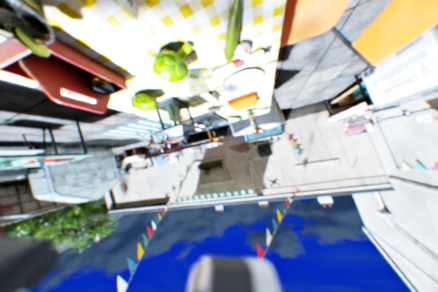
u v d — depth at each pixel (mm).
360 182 3311
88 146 3417
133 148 4728
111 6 262
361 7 1014
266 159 3921
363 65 1961
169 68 367
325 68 1830
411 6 455
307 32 703
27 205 4032
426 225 2672
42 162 1376
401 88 1663
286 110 3726
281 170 3815
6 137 2009
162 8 282
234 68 497
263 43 430
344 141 3374
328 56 1564
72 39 307
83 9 258
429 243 2749
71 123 1978
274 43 438
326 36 1242
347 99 2864
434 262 2795
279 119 1539
